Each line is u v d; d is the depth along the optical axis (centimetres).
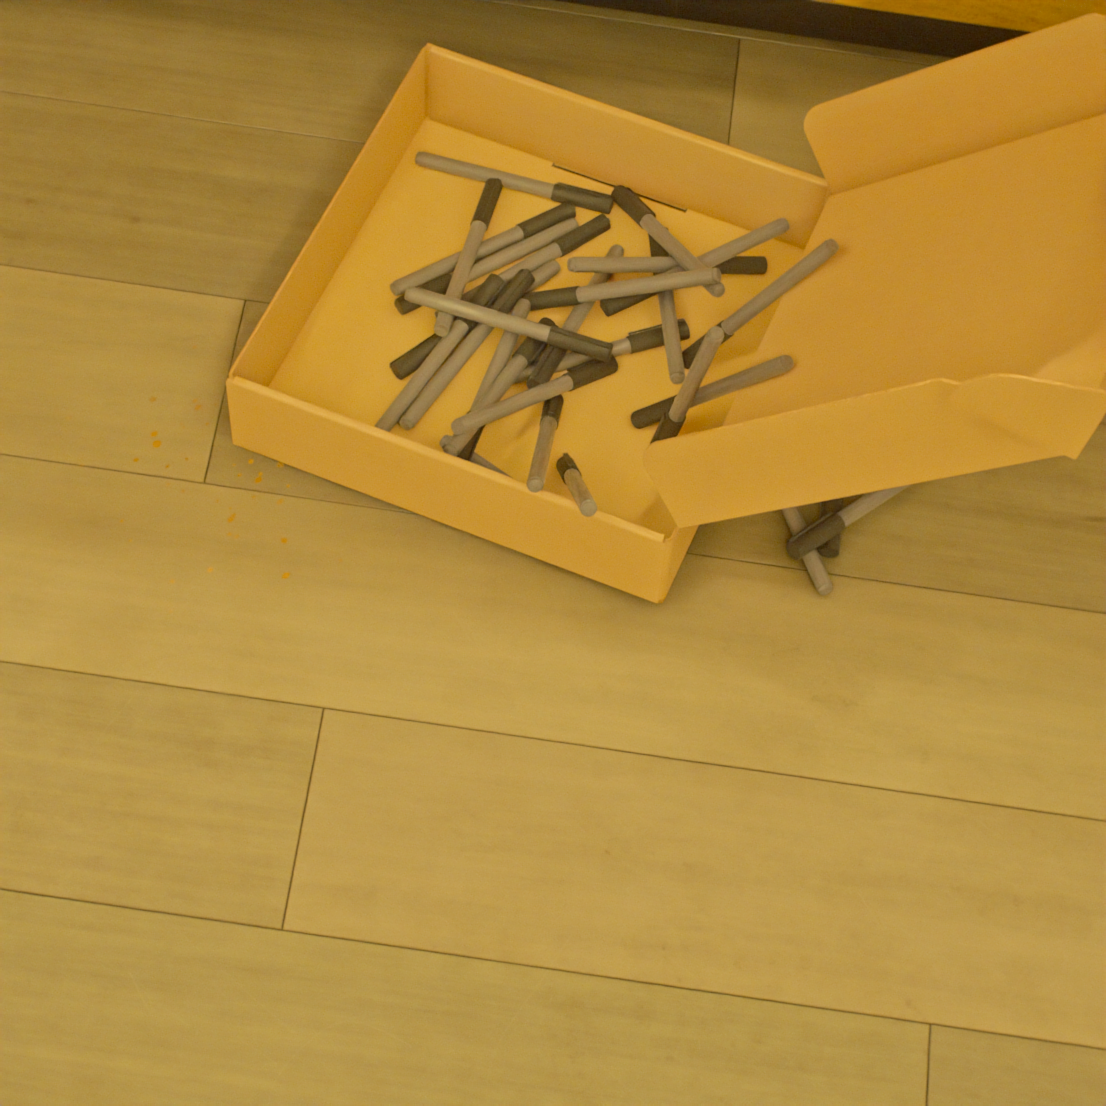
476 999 157.5
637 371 180.6
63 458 174.9
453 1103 154.1
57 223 184.8
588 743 166.8
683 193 187.1
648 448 159.3
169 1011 155.7
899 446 149.0
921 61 198.5
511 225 186.9
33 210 185.3
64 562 170.8
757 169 181.9
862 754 167.9
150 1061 154.0
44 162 187.5
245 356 171.8
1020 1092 157.0
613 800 164.9
